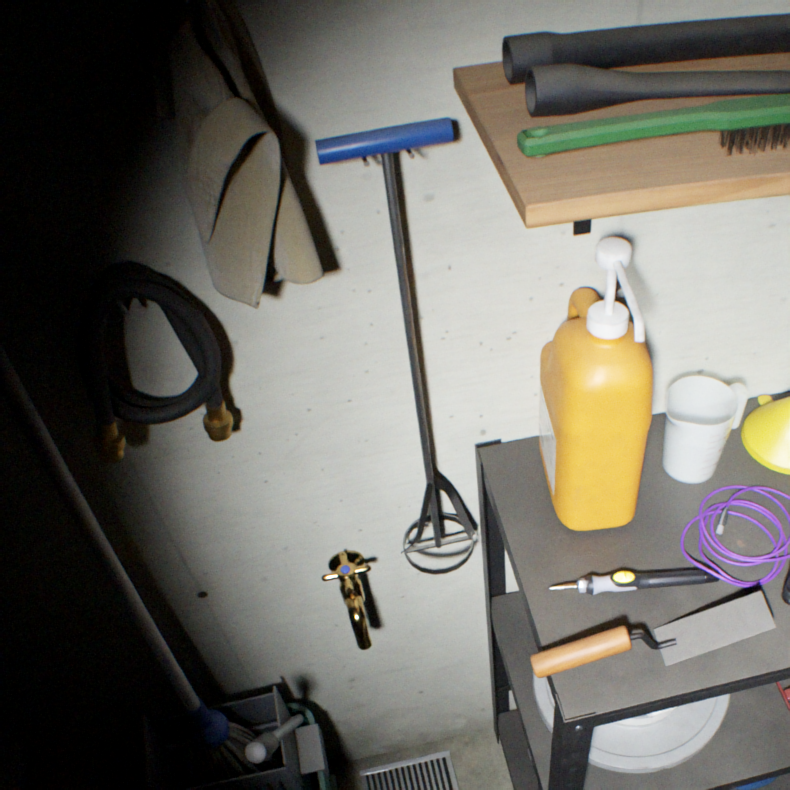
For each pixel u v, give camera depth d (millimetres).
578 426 895
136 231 766
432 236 853
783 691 1329
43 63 616
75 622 1253
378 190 793
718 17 706
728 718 1323
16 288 780
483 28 678
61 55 615
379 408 1046
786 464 1085
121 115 669
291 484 1123
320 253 839
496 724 1807
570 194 588
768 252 958
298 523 1193
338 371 980
